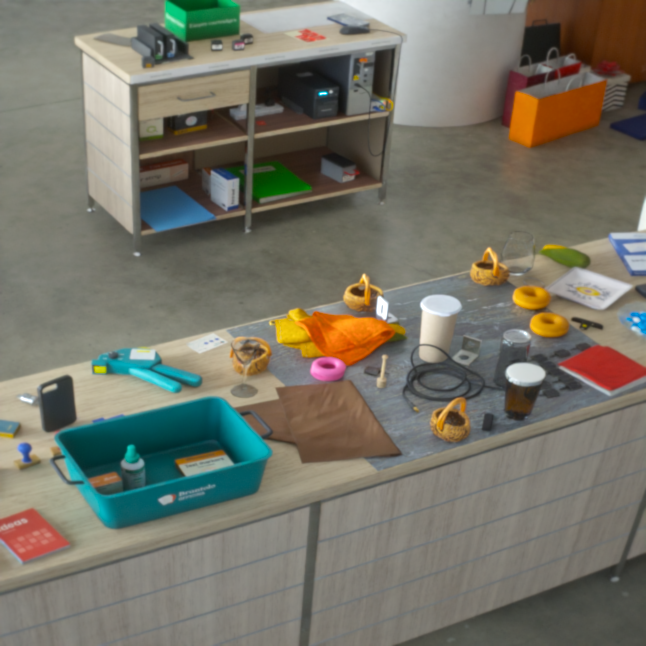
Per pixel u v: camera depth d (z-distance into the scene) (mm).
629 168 6346
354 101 5479
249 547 2959
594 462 3418
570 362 3363
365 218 5792
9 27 7675
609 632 3738
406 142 6471
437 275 5408
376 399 3211
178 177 5760
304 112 5504
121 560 2782
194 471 2922
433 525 3250
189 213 5513
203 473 2754
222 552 2926
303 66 5581
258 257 5471
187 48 5025
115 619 2905
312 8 5571
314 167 5930
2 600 2688
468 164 6293
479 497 3265
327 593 3227
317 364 3262
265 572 3050
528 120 6410
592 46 6872
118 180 5338
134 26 7728
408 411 3175
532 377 3075
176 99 5046
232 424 2954
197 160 5836
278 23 5393
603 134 6671
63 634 2854
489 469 3206
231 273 5356
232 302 5172
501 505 3337
